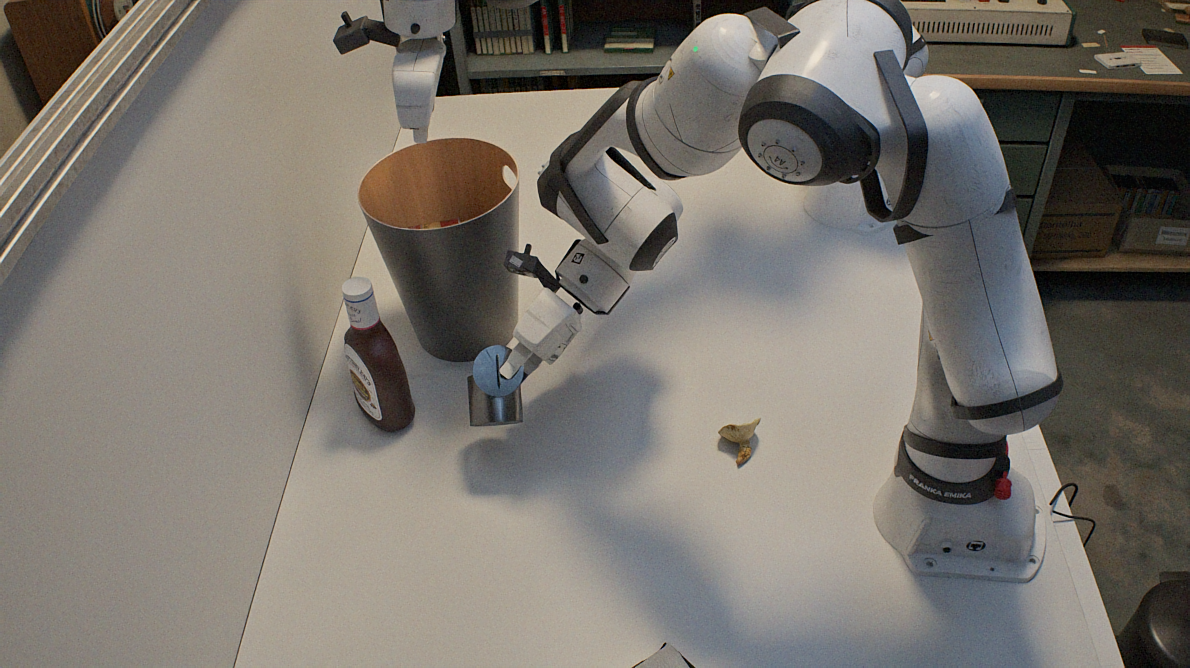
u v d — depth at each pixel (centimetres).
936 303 88.6
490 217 126.1
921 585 112.2
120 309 88.3
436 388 141.5
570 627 111.5
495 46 259.0
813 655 106.7
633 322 149.2
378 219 137.8
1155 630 162.2
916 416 105.1
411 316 141.3
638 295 153.8
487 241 128.7
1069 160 268.1
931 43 223.8
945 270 85.0
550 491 126.4
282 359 130.3
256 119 122.1
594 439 132.5
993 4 217.2
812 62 76.3
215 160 109.8
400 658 109.7
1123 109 280.4
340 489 128.7
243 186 118.0
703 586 114.4
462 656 109.5
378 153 180.4
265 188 125.2
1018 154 227.6
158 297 95.9
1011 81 210.8
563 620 112.3
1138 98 214.1
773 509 122.0
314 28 144.4
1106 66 212.5
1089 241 261.5
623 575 116.3
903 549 114.7
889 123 77.5
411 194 142.9
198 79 105.0
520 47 258.7
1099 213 254.4
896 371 138.1
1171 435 237.4
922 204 80.6
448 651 110.1
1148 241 262.0
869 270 154.8
